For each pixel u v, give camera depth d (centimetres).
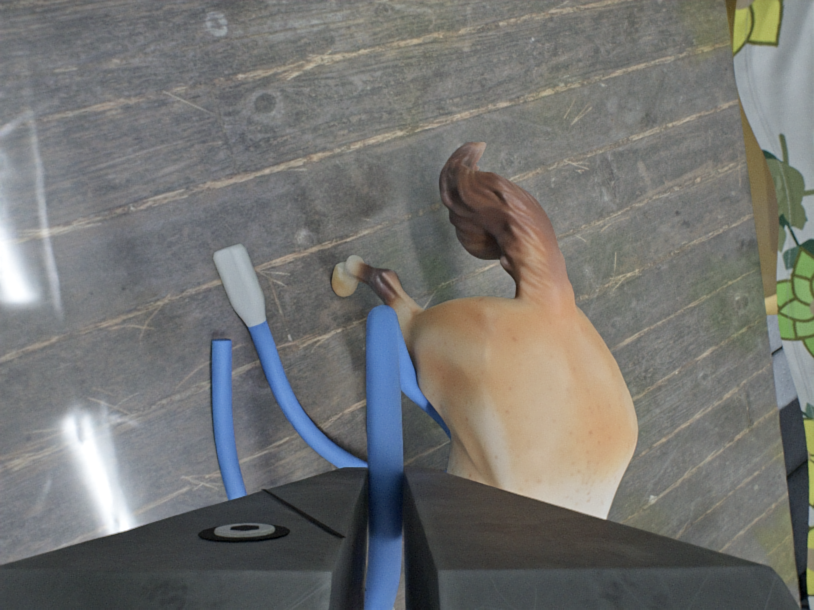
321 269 25.2
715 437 39.2
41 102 19.9
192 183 22.4
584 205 31.8
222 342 22.8
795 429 181.4
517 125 29.2
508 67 28.7
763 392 41.3
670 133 34.4
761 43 34.9
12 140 19.6
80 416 21.4
